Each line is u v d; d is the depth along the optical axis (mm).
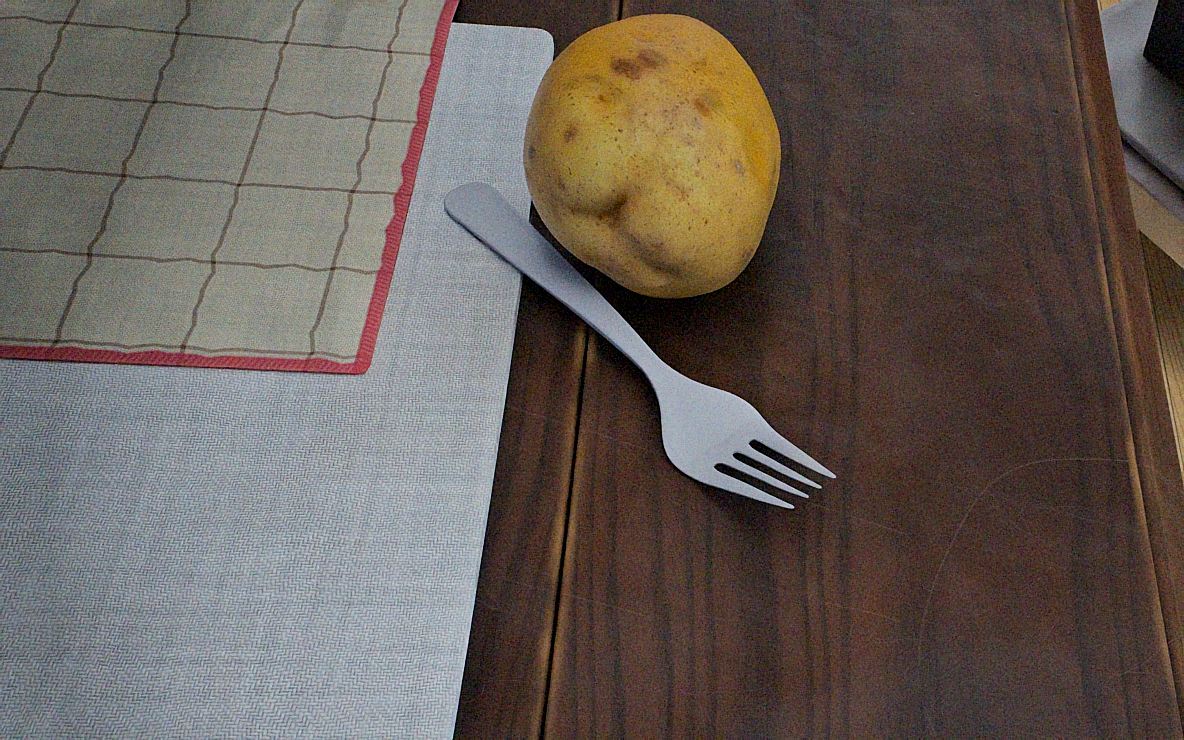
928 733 356
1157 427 426
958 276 446
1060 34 517
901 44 507
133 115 448
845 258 447
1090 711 363
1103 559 390
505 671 357
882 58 502
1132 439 415
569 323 423
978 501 398
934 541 389
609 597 371
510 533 380
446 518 376
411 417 394
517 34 487
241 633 353
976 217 462
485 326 414
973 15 520
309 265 420
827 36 506
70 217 422
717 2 512
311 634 354
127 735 337
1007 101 495
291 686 346
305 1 486
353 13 484
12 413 384
